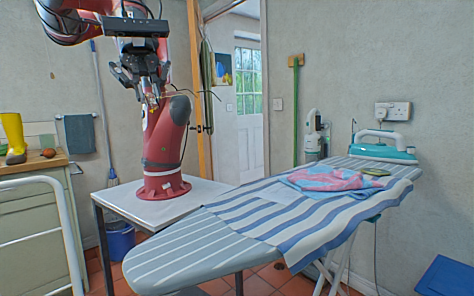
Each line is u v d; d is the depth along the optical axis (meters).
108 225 1.900
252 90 3.369
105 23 0.450
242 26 2.829
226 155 2.897
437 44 1.033
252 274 1.647
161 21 0.494
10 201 1.280
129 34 0.481
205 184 0.982
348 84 1.340
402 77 1.141
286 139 1.745
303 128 1.617
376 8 1.184
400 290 1.297
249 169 3.481
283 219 0.594
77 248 1.496
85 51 1.885
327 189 0.741
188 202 0.807
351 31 1.287
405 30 1.108
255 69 3.360
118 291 1.553
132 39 0.500
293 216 0.607
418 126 1.122
